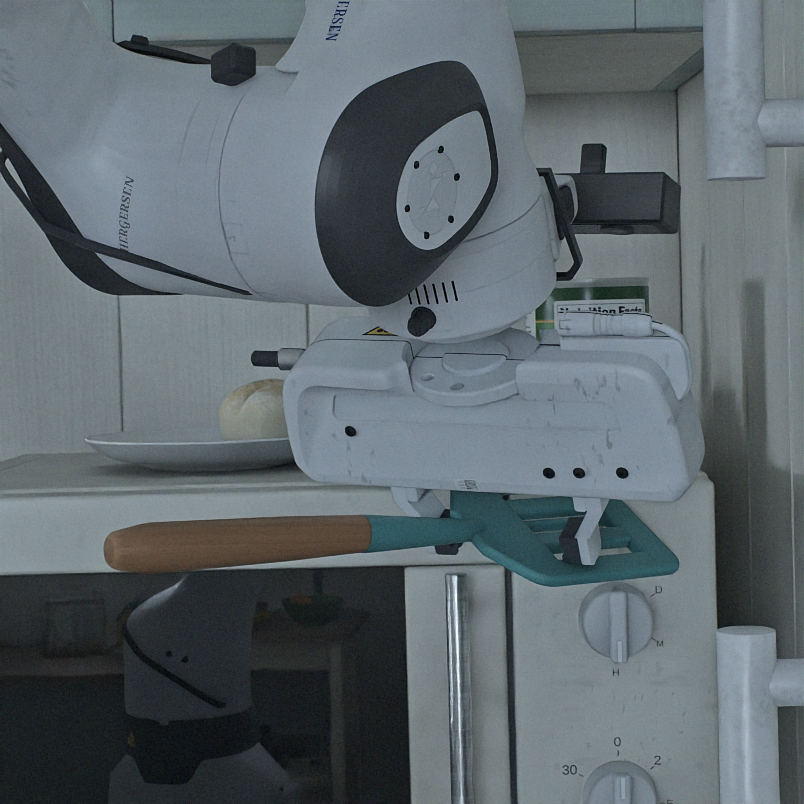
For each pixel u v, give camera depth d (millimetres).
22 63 732
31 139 763
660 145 1478
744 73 703
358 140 735
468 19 798
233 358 1480
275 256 754
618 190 982
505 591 1063
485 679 1063
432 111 755
